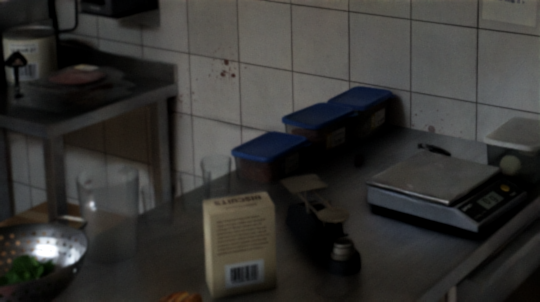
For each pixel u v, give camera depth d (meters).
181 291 1.687
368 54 2.707
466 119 2.585
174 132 3.135
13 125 2.737
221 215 1.715
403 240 1.979
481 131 2.568
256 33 2.895
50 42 3.062
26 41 3.009
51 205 2.761
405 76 2.658
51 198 2.756
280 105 2.896
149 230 2.017
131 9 2.996
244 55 2.933
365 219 2.078
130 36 3.162
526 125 2.392
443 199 2.019
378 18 2.670
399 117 2.691
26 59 2.893
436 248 1.944
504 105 2.521
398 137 2.591
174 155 3.153
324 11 2.757
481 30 2.518
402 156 2.451
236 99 2.979
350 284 1.796
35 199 3.547
